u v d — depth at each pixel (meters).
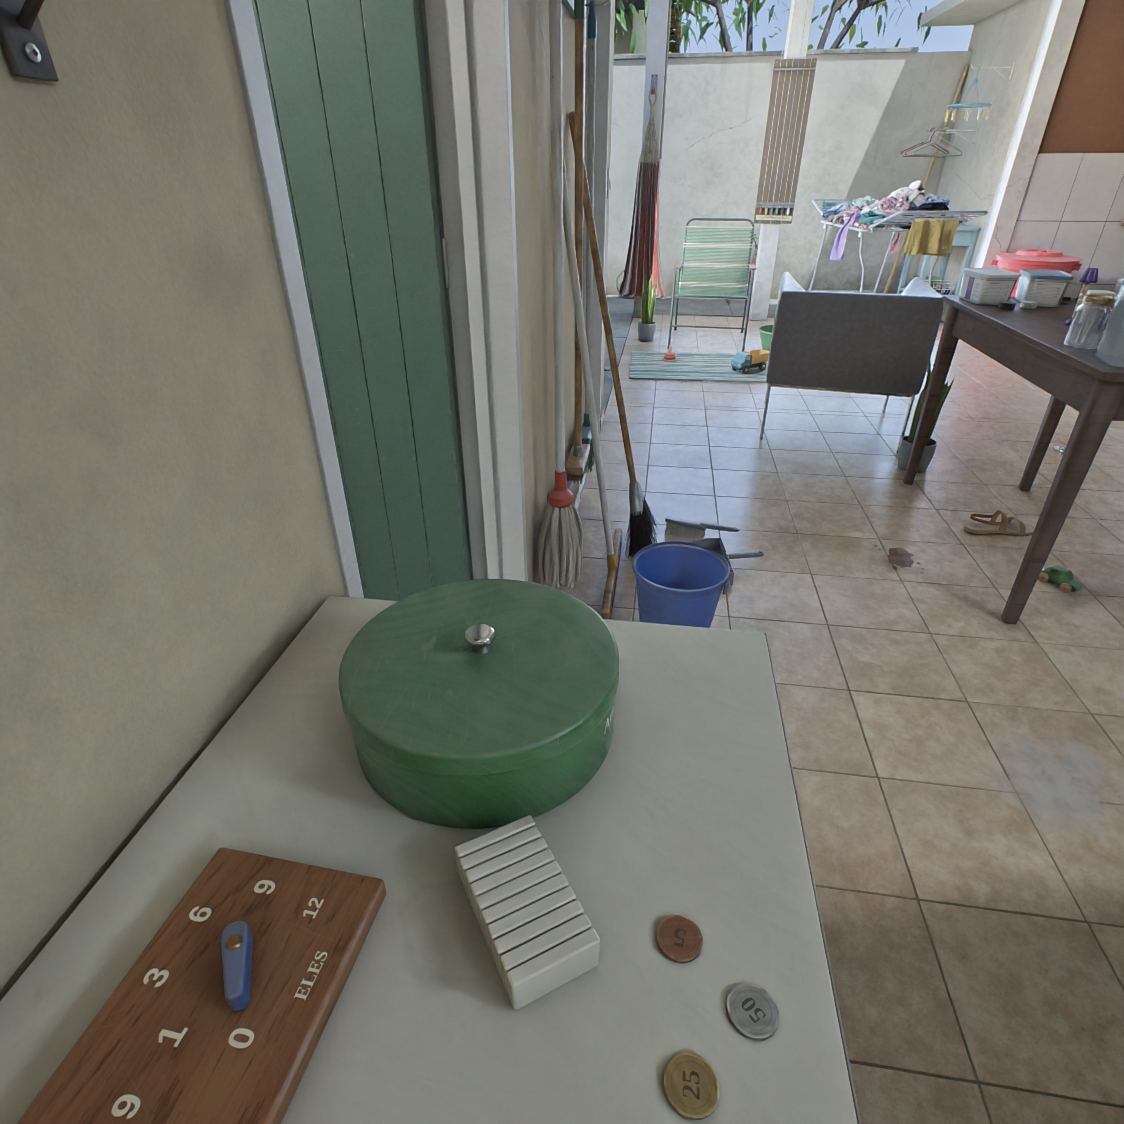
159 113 0.393
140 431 0.397
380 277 1.298
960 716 1.686
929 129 6.000
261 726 0.483
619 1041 0.308
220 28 0.439
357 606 0.616
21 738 0.334
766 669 0.537
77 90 0.339
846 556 2.381
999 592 2.178
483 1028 0.313
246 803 0.425
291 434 0.561
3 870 0.330
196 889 0.359
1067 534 2.519
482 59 1.135
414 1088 0.293
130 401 0.387
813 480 2.960
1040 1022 1.082
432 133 1.207
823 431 3.508
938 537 2.501
